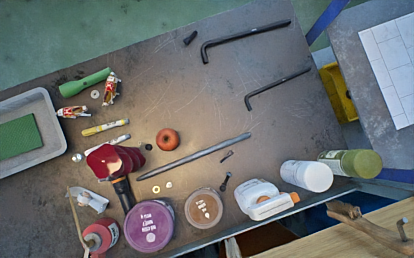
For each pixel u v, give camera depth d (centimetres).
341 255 40.3
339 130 77.1
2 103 74.4
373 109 75.4
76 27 168.0
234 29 79.1
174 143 72.0
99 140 77.1
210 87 78.0
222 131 77.2
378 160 56.7
